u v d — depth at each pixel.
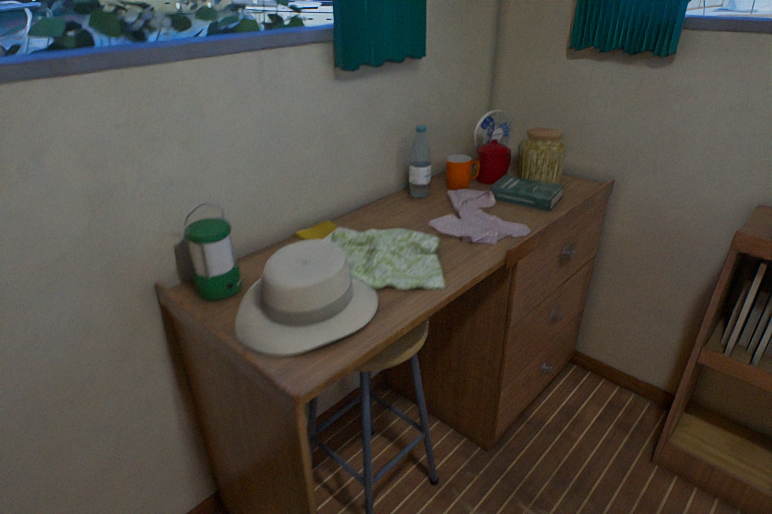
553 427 1.716
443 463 1.597
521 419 1.748
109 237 0.987
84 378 1.045
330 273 0.930
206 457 1.373
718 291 1.263
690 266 1.549
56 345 0.981
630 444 1.650
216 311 1.035
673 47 1.340
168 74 0.966
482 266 1.177
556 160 1.544
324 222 1.381
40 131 0.845
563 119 1.654
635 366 1.807
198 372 1.145
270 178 1.221
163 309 1.126
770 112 1.276
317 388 0.846
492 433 1.584
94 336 1.031
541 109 1.694
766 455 1.512
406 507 1.467
